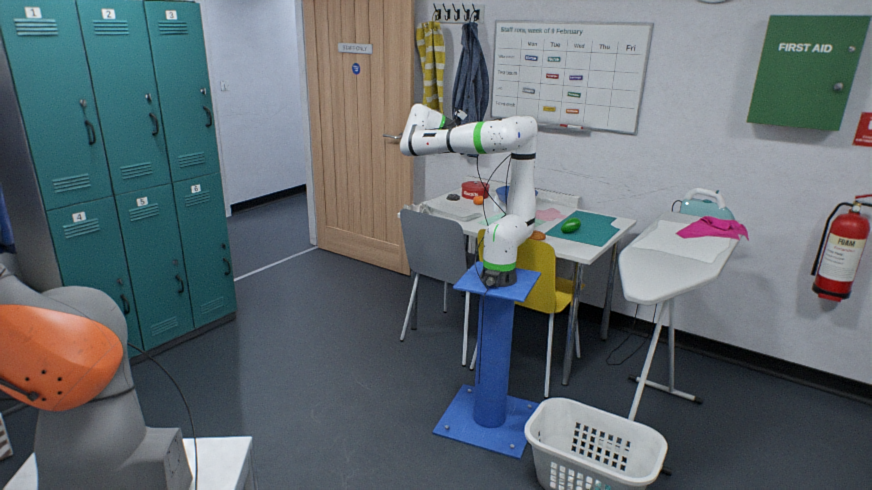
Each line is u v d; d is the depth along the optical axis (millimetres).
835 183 2700
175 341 3263
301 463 2427
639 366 3152
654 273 2122
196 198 3130
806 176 2756
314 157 4374
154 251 3000
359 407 2779
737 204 2961
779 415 2782
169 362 3110
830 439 2630
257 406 2774
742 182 2918
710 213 2754
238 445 1266
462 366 3119
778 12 2630
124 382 1044
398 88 3745
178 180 3020
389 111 3850
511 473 2394
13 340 836
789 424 2721
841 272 2646
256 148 5458
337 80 4027
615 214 3341
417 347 3292
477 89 3503
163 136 2898
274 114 5540
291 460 2442
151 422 2654
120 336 963
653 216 3221
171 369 3049
